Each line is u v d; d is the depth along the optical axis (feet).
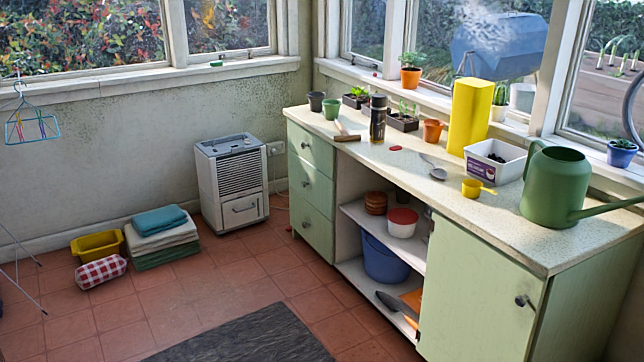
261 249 8.630
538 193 4.535
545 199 4.500
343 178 7.055
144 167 8.888
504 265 4.489
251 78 9.283
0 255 8.146
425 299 5.681
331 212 7.252
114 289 7.626
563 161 4.361
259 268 8.132
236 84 9.175
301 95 9.989
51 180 8.151
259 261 8.308
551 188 4.432
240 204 8.873
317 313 7.157
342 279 7.876
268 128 9.895
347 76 8.709
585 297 4.604
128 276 7.923
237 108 9.376
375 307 7.202
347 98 7.860
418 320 6.526
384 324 6.955
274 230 9.194
